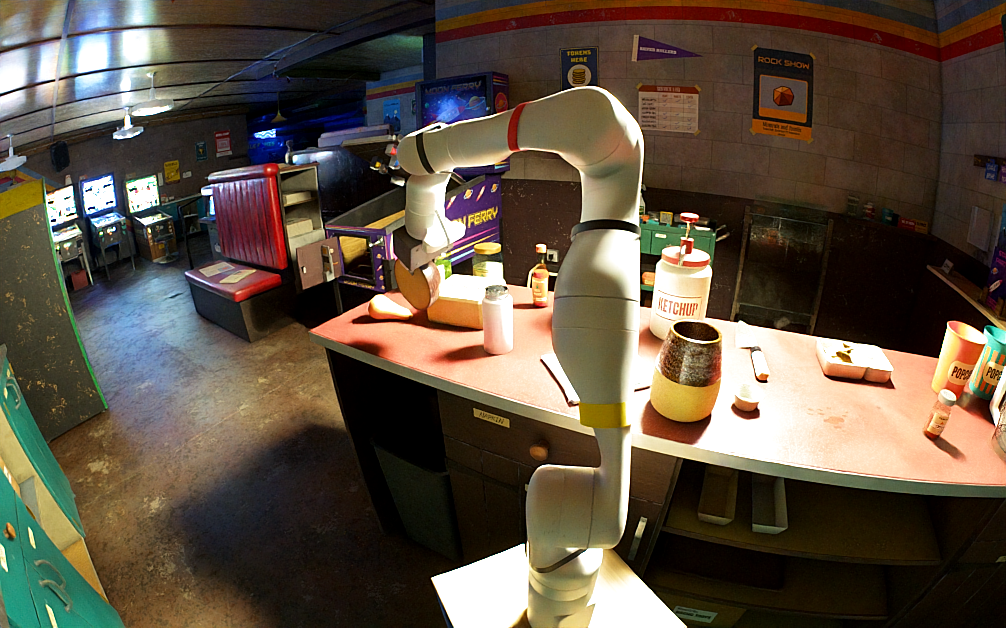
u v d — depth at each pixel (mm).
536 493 385
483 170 3006
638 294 416
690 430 650
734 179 2501
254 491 1514
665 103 2542
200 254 5708
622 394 387
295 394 2266
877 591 626
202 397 2141
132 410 1892
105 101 3378
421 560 1296
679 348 636
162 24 2052
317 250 2312
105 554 921
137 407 1931
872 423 584
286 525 1370
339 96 9062
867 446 532
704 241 2276
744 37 2118
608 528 361
